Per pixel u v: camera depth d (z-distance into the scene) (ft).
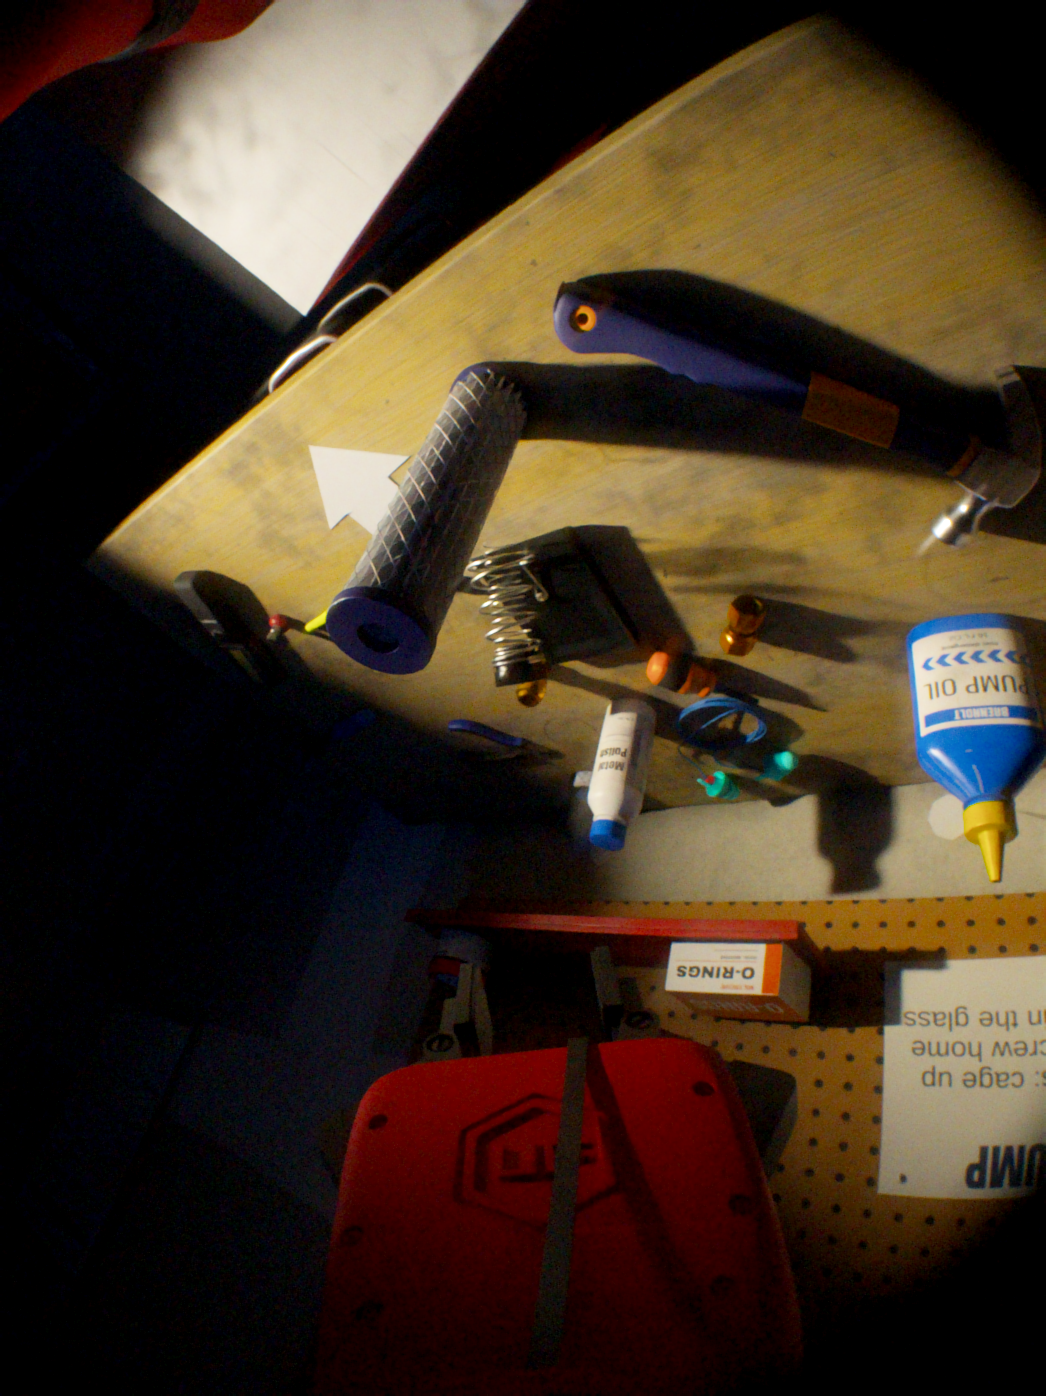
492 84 2.854
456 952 2.723
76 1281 3.286
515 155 3.655
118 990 5.056
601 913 2.751
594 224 1.323
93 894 6.229
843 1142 1.736
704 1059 0.561
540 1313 0.351
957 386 1.300
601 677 2.420
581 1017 2.522
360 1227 0.470
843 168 1.087
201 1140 3.487
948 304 1.190
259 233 2.029
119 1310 3.039
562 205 1.315
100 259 5.019
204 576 2.681
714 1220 0.411
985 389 1.280
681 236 1.285
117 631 6.867
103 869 6.339
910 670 1.756
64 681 6.407
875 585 1.751
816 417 1.400
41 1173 4.120
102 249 4.943
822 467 1.558
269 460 2.133
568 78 3.260
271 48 1.594
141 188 4.464
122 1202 3.519
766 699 2.229
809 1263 1.591
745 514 1.731
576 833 3.196
